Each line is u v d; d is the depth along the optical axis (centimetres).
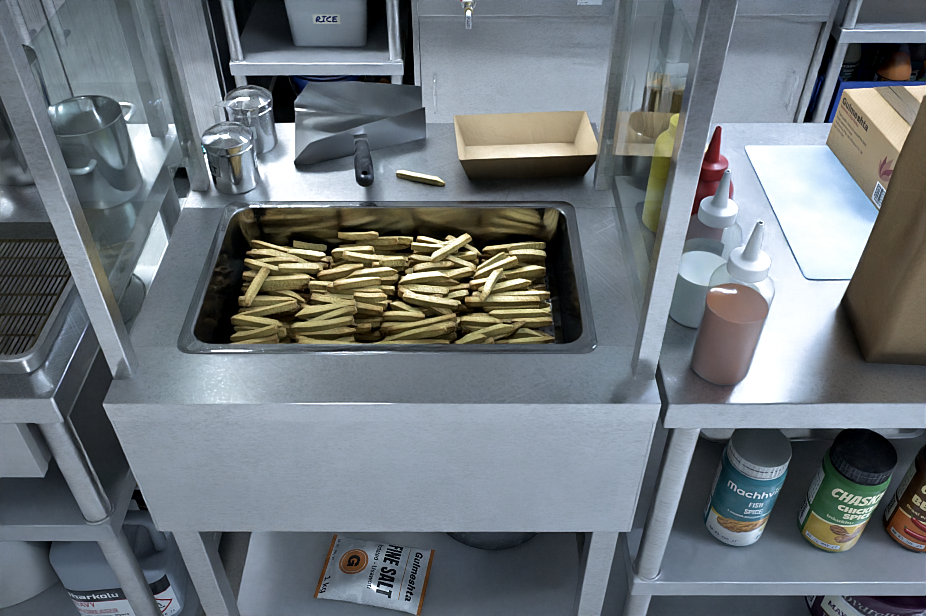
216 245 121.7
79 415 137.9
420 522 116.7
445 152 140.6
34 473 111.1
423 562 160.2
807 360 104.9
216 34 250.2
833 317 110.7
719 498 131.0
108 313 95.5
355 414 101.2
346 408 100.5
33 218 120.5
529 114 140.4
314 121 148.0
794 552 134.8
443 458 107.2
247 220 129.8
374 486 111.1
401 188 132.9
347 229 131.2
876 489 123.3
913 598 146.8
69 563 145.4
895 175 99.2
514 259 122.5
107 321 96.3
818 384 102.0
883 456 123.3
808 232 123.9
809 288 115.0
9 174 126.8
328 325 113.1
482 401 100.2
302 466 108.3
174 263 119.3
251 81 292.1
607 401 100.1
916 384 102.0
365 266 124.4
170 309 112.2
